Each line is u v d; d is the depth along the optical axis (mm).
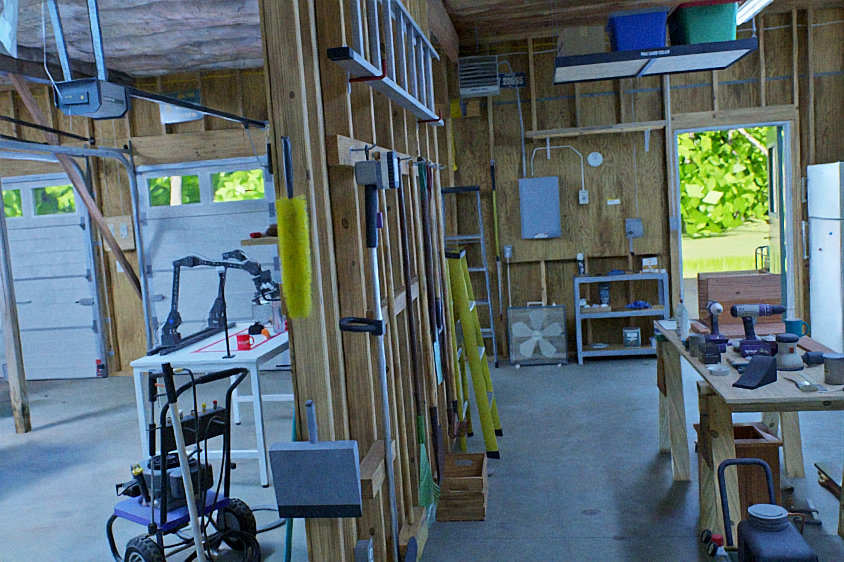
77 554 3896
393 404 3231
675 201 7337
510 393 6428
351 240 2764
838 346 6582
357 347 2804
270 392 7085
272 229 2312
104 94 4634
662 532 3667
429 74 4352
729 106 7263
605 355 7585
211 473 3587
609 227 7436
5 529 4291
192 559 3532
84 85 4575
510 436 5287
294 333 2245
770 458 3613
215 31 6357
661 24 5461
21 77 6423
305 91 2324
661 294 7436
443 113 7553
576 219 7472
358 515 2248
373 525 2871
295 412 2270
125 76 7859
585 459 4731
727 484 3189
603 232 7449
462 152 7657
